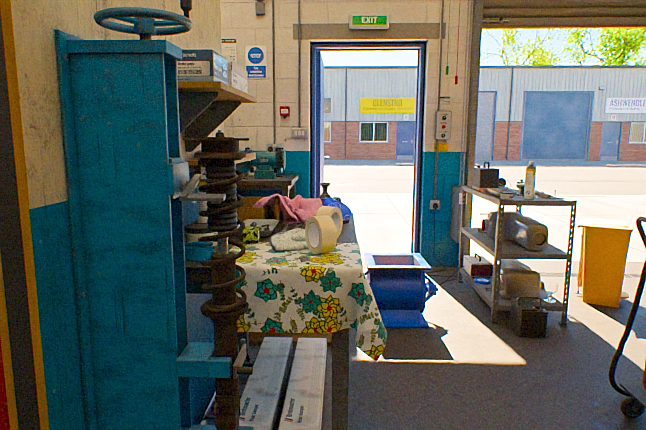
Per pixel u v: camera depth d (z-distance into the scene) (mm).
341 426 1449
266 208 2039
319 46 4668
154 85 994
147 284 1062
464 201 4233
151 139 1012
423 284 3285
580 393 2446
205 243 1499
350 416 2238
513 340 3084
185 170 1090
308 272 1340
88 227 1048
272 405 1725
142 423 1116
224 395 1114
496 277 3310
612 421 2205
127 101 1002
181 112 1420
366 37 4527
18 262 901
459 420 2209
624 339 2343
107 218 1043
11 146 867
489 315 3517
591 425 2174
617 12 4329
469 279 3963
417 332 3205
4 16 832
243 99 1685
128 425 1118
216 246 1612
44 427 953
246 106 4680
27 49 874
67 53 986
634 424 2182
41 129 917
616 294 3671
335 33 4533
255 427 1594
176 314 1153
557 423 2188
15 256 899
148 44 975
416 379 2582
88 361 1081
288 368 2185
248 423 1617
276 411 1738
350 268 1341
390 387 2499
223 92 1423
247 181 4076
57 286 974
